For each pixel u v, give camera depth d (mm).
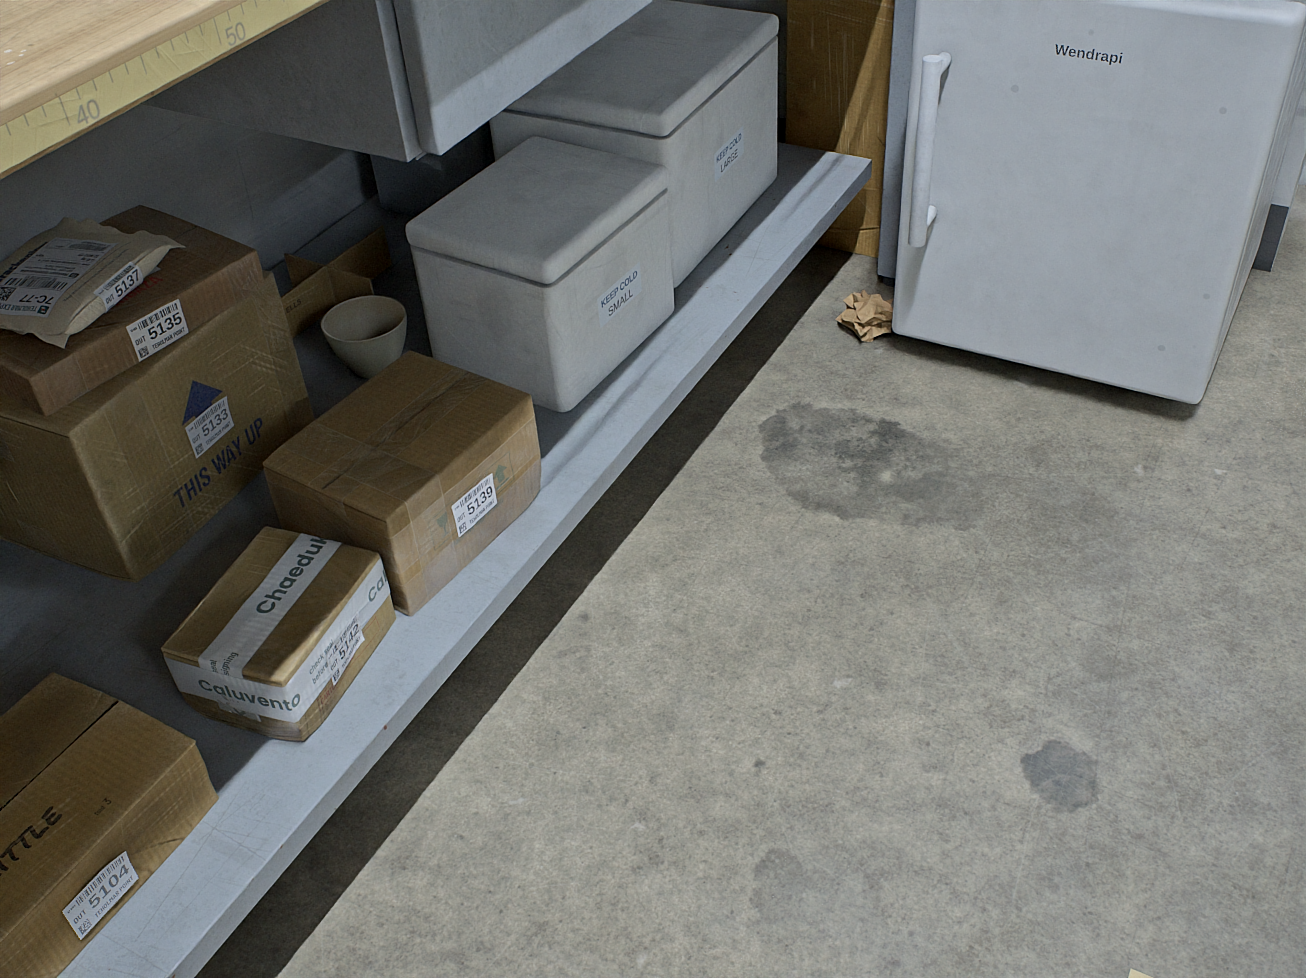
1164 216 1528
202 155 1639
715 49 1647
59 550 1322
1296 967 1128
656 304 1576
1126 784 1281
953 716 1357
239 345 1345
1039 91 1511
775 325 1931
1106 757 1307
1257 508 1571
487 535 1307
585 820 1285
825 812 1276
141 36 617
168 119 1576
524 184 1483
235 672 1090
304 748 1133
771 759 1328
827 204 1814
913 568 1526
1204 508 1576
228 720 1150
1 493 1299
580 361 1463
